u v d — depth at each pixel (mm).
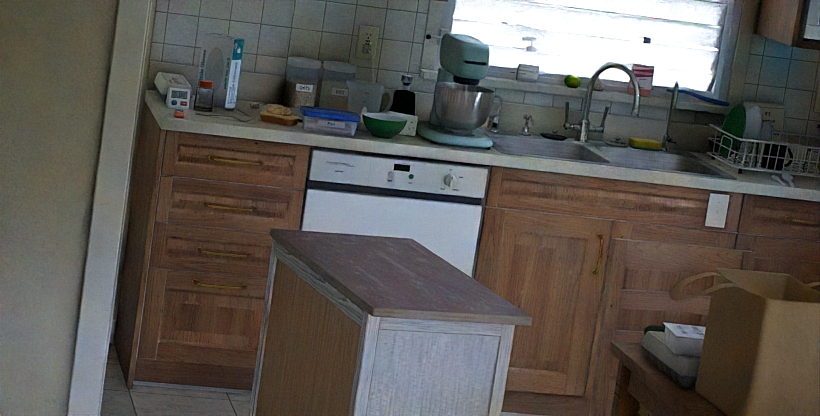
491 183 7495
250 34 7828
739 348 5066
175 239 7325
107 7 4348
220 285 7332
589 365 7693
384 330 5079
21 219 4394
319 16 7864
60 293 4439
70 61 4354
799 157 8316
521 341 7627
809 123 8311
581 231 7592
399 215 7459
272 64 7864
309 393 5410
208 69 7606
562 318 7641
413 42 7950
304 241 5657
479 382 5186
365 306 5070
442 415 5172
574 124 8020
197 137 7266
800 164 7862
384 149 7363
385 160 7407
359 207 7426
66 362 4468
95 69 4366
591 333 7671
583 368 7690
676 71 8194
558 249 7590
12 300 4422
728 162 8081
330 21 7875
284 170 7351
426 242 7496
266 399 5719
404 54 7952
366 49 7877
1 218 4386
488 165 7502
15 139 4362
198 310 7379
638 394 5557
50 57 4345
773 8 8052
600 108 8137
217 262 7360
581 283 7630
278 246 5696
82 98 4372
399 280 5354
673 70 8190
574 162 7526
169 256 7325
